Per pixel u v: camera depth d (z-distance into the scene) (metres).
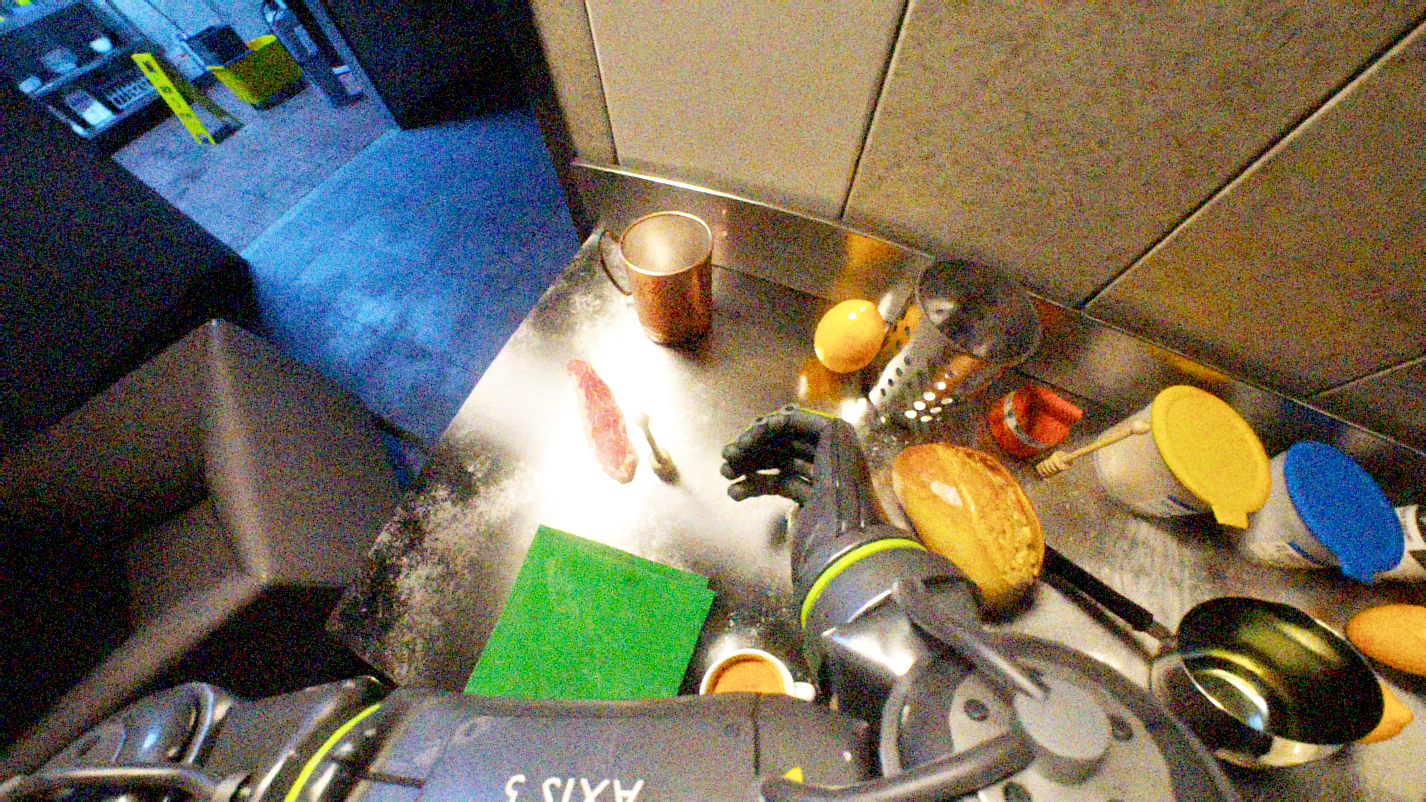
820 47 0.241
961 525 0.255
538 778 0.085
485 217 1.816
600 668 0.278
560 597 0.300
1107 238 0.264
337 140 2.272
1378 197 0.166
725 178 0.370
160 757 0.088
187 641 0.407
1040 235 0.288
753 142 0.326
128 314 1.398
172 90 2.088
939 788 0.056
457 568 0.313
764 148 0.327
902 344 0.301
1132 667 0.271
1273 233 0.207
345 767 0.086
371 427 0.972
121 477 0.601
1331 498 0.249
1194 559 0.306
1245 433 0.275
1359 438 0.262
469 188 1.932
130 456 0.597
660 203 0.398
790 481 0.273
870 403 0.378
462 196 1.903
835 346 0.340
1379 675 0.253
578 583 0.304
